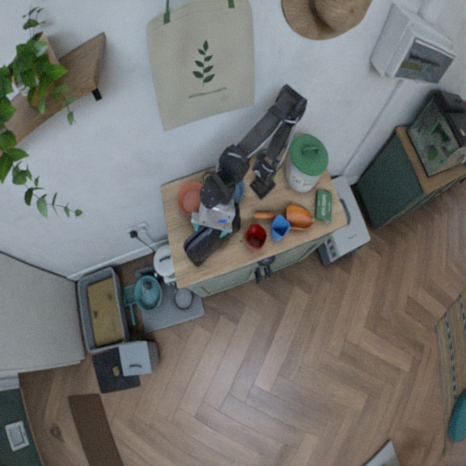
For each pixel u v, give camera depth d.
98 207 0.951
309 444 1.298
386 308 1.578
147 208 1.143
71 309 1.428
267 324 1.552
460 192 1.945
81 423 1.243
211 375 1.448
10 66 0.182
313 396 1.408
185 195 0.970
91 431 1.235
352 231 1.429
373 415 1.336
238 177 0.596
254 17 0.473
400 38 0.472
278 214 0.913
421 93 0.894
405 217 1.803
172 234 0.929
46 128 0.479
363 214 1.794
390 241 1.734
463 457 0.975
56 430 1.184
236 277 1.275
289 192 0.991
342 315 1.569
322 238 1.115
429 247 1.728
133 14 0.360
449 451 1.073
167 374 1.437
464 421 1.044
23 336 0.820
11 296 0.800
